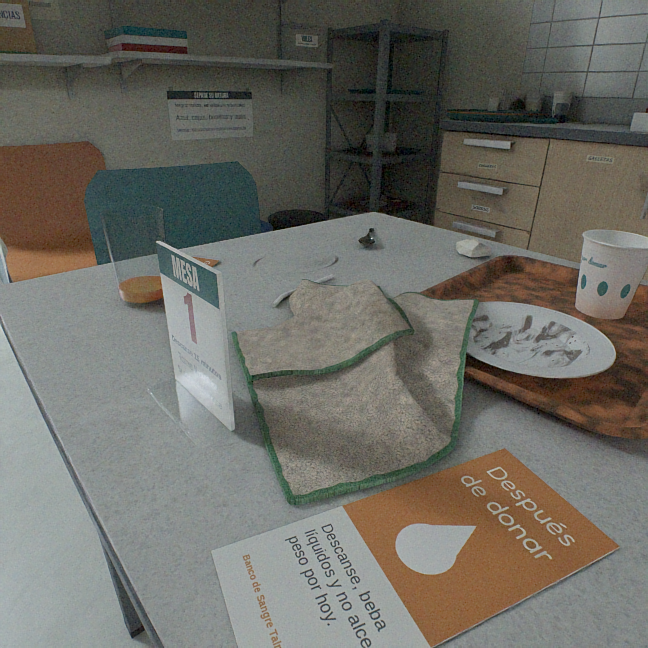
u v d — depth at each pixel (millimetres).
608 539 265
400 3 2530
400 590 237
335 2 2279
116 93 1819
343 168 2686
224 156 2201
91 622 932
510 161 1709
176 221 1171
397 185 2902
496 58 2206
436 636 216
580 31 1894
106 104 1811
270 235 854
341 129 2571
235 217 1241
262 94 2211
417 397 388
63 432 349
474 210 1882
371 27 2096
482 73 2281
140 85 1864
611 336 493
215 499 293
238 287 620
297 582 241
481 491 299
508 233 1793
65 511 1188
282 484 299
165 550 259
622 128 1574
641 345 475
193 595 235
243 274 665
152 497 293
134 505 287
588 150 1493
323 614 226
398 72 2666
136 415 369
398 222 954
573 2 1883
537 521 277
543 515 281
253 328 511
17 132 1660
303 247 787
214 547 261
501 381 383
